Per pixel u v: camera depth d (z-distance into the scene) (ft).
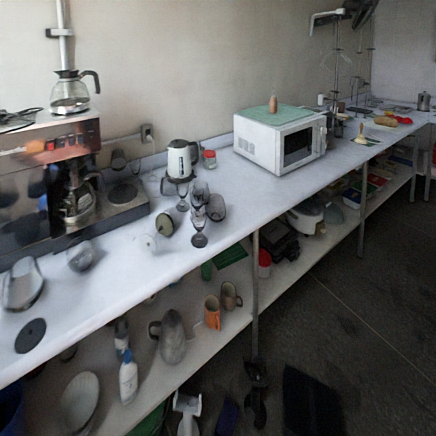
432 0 8.289
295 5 6.786
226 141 5.728
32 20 3.522
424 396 3.433
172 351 3.135
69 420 2.617
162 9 4.614
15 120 2.774
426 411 3.295
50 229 2.920
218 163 4.921
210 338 3.398
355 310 4.546
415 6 8.625
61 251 2.867
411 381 3.586
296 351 3.973
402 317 4.409
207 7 5.173
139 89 4.503
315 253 4.700
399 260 5.538
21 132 2.606
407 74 8.958
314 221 5.012
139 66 4.464
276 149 4.311
